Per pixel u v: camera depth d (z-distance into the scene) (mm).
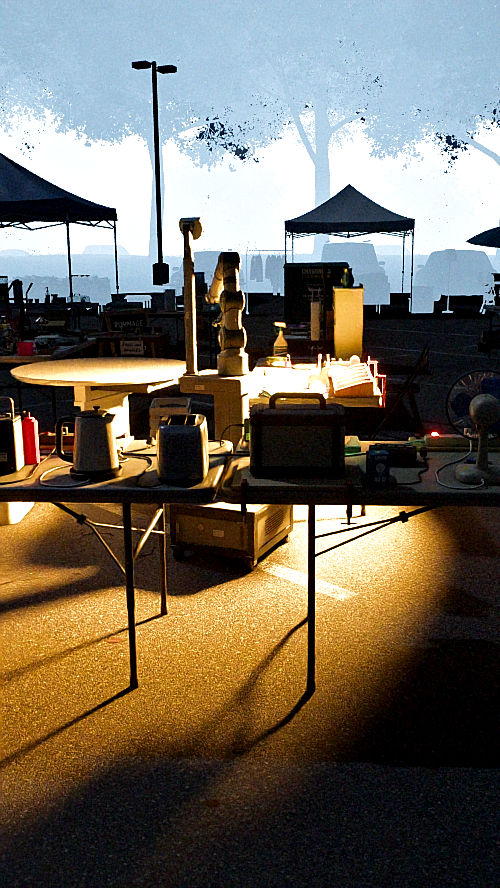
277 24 36720
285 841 2187
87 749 2605
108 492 2763
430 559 4195
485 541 4449
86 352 11557
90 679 3037
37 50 35475
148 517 4920
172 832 2225
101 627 3463
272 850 2154
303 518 4870
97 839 2202
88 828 2245
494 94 33065
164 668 3113
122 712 2815
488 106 34987
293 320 11255
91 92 34749
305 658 3178
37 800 2363
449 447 3234
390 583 3894
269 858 2126
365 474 2909
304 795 2372
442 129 41774
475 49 33527
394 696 2898
